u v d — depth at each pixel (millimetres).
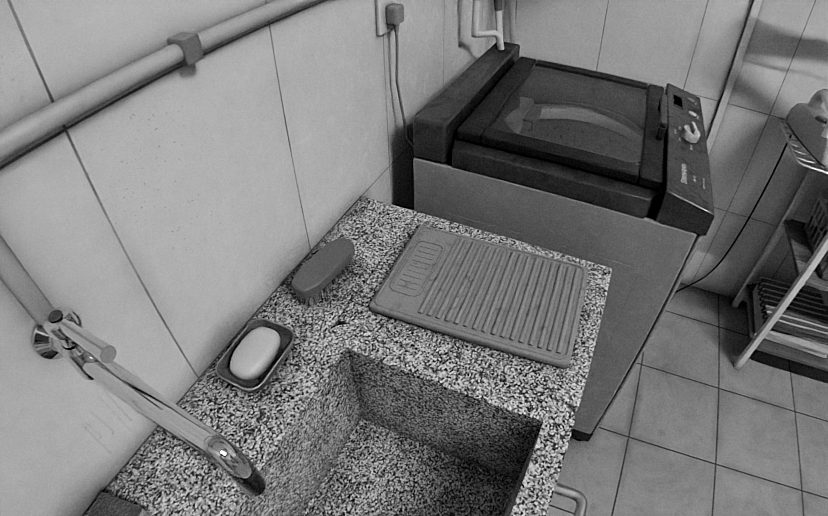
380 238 853
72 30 340
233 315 673
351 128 838
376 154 958
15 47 302
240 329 698
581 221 866
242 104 570
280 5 544
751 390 1426
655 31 1312
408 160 1118
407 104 1023
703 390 1445
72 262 405
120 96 406
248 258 673
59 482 433
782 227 1425
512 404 600
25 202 346
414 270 768
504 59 1145
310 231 812
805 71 1158
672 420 1372
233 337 686
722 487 1187
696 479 1216
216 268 613
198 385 621
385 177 1029
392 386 691
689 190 763
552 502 1207
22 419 382
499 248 805
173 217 518
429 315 696
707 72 1309
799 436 1278
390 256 818
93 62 369
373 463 760
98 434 476
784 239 1499
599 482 1241
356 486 728
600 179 822
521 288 735
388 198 1075
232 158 584
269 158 654
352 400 757
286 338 679
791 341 1365
